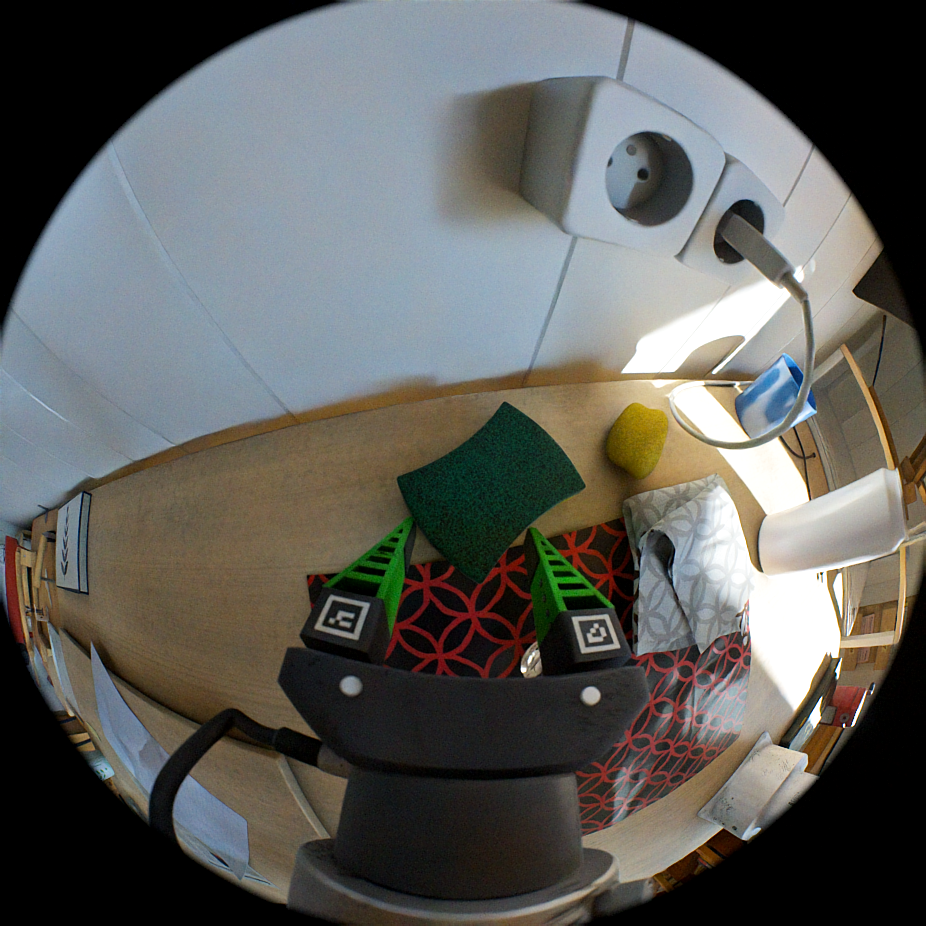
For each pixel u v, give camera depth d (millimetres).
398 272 113
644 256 108
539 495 141
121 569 125
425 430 184
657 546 143
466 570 127
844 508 58
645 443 158
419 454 178
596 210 58
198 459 172
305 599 143
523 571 153
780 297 106
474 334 165
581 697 50
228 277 81
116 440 132
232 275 82
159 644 109
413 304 135
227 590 139
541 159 54
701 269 73
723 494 143
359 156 54
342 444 180
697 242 61
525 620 142
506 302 143
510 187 77
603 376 232
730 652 120
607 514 167
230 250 70
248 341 122
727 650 122
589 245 106
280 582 145
